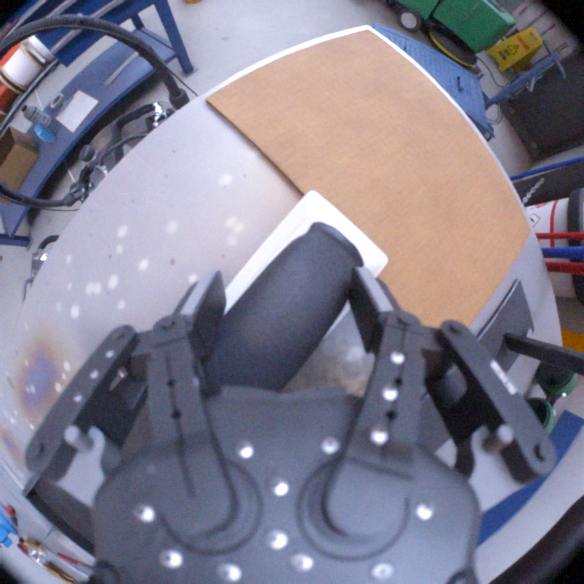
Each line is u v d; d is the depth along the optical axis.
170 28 0.531
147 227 0.153
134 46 0.245
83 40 0.315
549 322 0.183
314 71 0.142
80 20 0.111
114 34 0.183
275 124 0.146
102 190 0.147
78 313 0.155
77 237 0.149
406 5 0.682
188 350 0.057
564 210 0.247
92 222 0.149
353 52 0.141
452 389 0.066
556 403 0.203
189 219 0.154
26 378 0.155
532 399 0.169
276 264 0.108
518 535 0.124
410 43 0.744
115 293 0.155
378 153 0.152
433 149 0.153
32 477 0.136
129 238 0.153
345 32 0.141
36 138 0.679
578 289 0.235
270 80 0.142
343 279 0.115
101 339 0.158
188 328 0.079
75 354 0.157
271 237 0.142
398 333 0.066
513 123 0.959
